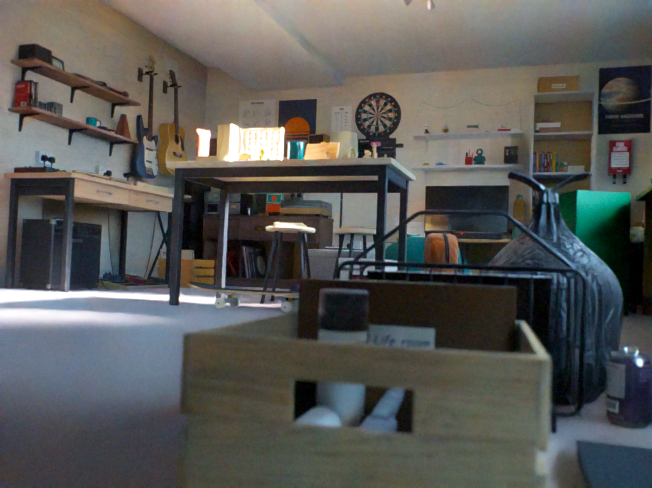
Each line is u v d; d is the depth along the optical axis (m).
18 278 4.410
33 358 1.444
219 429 0.580
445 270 3.426
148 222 5.883
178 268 3.287
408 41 5.254
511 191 5.760
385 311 0.861
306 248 3.878
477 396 0.524
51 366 1.348
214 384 0.584
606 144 5.520
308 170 3.070
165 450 0.784
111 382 1.197
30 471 0.690
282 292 3.252
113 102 5.308
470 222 5.552
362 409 0.806
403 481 0.536
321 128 6.383
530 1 4.393
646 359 0.990
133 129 5.633
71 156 4.899
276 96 6.559
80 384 1.167
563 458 0.811
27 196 4.488
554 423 0.929
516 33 4.990
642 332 2.719
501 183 5.791
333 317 0.796
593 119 5.341
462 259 3.490
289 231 3.786
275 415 0.567
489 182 5.826
